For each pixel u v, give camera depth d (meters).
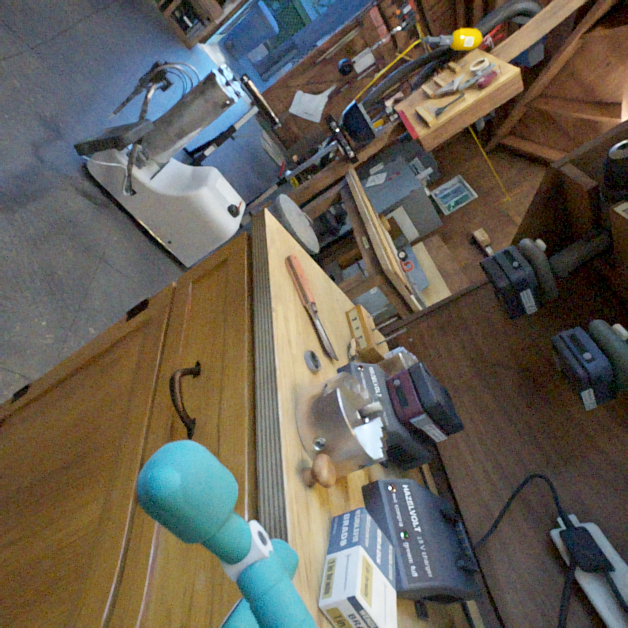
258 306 0.513
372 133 2.591
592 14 2.848
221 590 0.316
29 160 1.481
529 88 3.683
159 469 0.108
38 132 1.598
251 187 3.597
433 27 4.919
